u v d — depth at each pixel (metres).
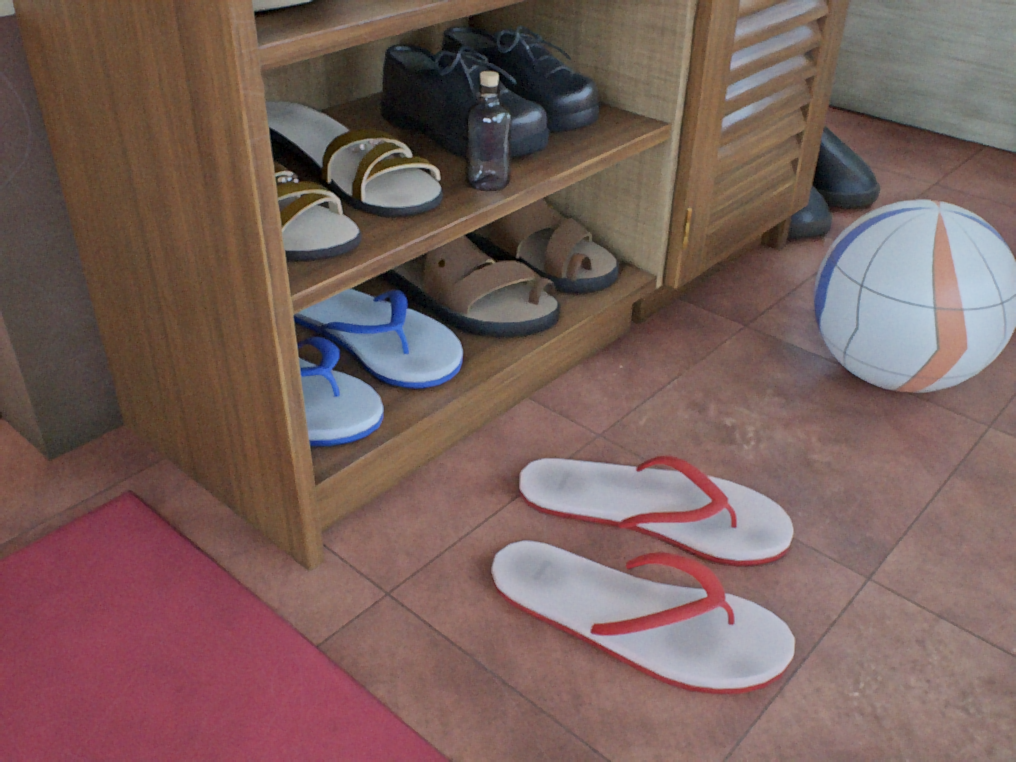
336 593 0.831
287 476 0.798
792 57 1.152
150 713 0.723
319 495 0.820
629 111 1.054
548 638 0.795
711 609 0.766
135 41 0.668
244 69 0.603
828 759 0.707
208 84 0.628
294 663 0.763
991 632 0.807
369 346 0.960
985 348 0.983
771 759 0.706
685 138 1.032
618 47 1.028
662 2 0.971
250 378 0.768
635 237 1.122
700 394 1.082
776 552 0.857
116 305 0.892
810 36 1.147
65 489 0.935
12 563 0.846
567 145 0.967
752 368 1.126
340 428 0.843
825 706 0.745
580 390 1.084
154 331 0.858
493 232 1.139
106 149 0.770
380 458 0.864
